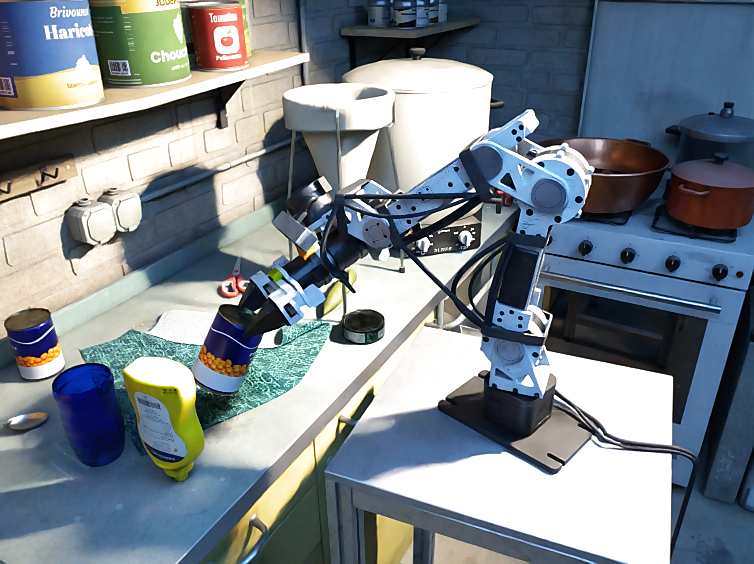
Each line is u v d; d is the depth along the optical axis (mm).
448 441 902
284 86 1744
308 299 854
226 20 1163
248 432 974
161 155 1405
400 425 935
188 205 1514
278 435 967
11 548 780
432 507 800
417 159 1461
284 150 1808
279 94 1733
